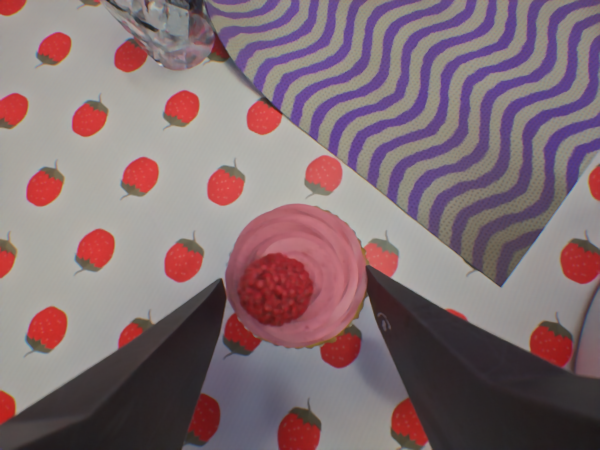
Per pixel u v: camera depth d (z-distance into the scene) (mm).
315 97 144
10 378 128
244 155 142
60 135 146
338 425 121
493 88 143
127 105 148
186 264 134
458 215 133
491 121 140
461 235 131
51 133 147
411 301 68
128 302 132
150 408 55
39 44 156
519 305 127
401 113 142
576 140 137
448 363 51
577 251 130
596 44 145
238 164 141
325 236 81
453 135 139
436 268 130
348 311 92
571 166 135
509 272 128
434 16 150
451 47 147
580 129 138
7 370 128
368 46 148
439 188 135
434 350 55
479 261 129
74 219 139
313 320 72
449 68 145
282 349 126
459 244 130
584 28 147
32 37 157
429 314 61
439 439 59
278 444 120
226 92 148
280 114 145
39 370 128
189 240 136
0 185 143
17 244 138
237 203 138
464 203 134
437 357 54
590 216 132
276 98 142
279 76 145
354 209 136
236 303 85
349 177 138
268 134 143
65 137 146
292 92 144
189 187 140
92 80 151
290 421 122
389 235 133
